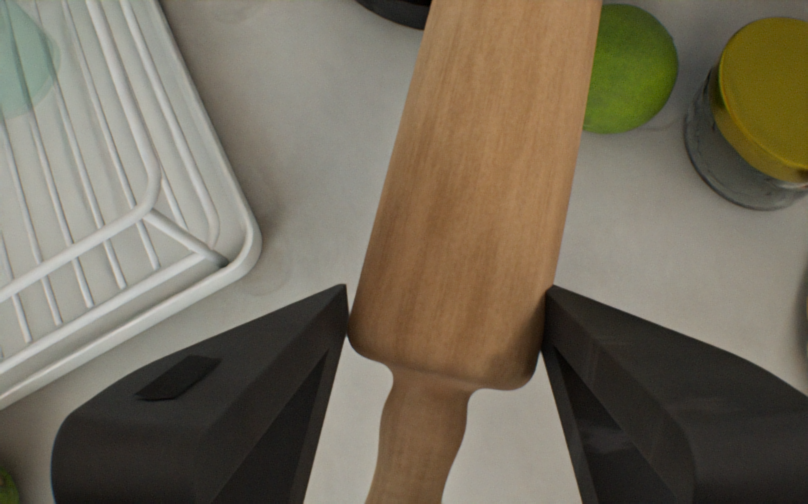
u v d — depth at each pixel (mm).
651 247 317
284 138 354
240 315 330
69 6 394
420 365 123
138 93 368
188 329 331
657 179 326
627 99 287
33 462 320
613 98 287
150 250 308
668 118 334
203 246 300
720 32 345
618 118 295
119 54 344
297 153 351
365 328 128
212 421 76
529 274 127
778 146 260
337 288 140
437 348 120
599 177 330
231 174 334
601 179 329
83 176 323
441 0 146
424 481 128
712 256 313
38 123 371
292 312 122
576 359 112
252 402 89
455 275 123
